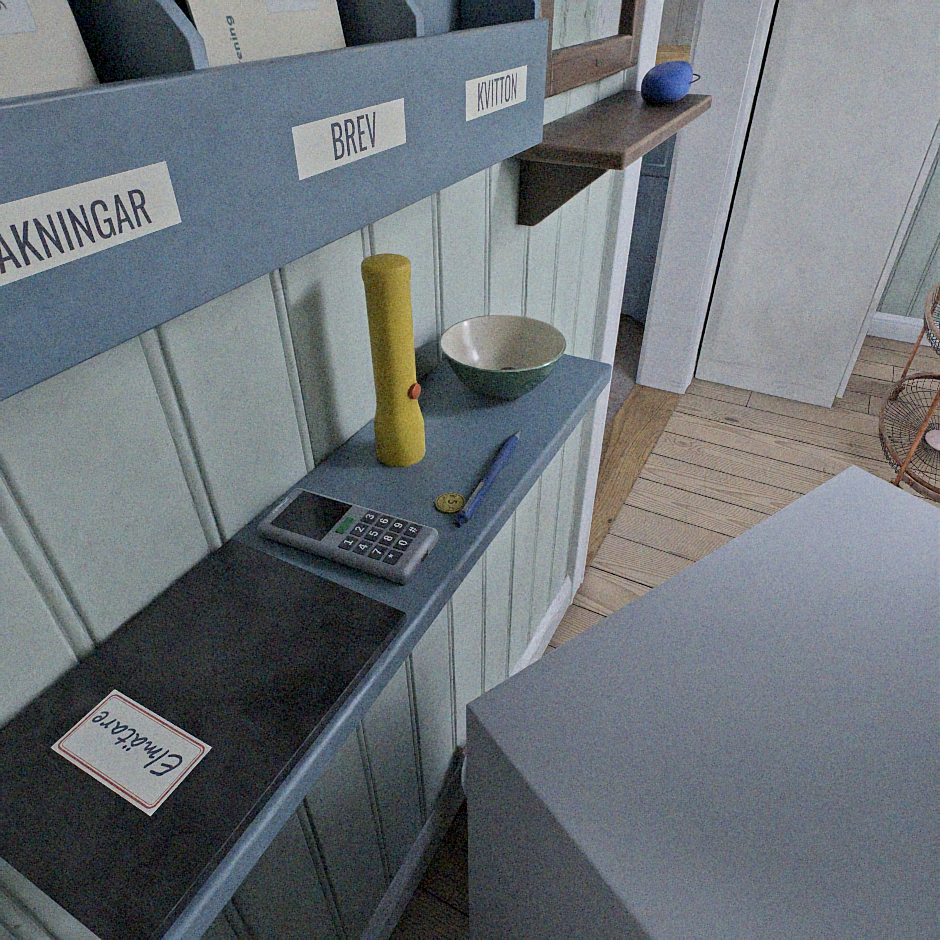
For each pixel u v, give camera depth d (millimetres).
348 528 477
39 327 242
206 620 416
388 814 966
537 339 666
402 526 477
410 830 1078
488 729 445
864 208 2003
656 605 530
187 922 293
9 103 214
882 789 410
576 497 1452
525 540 1193
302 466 546
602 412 1380
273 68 303
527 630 1398
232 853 315
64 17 271
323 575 459
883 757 427
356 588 449
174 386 413
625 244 1171
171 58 281
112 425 378
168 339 395
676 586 546
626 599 1665
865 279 2102
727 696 463
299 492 510
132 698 372
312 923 830
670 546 1815
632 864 377
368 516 486
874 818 396
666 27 2601
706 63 1872
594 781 416
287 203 334
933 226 2536
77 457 365
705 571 559
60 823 318
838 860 378
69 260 244
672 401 2405
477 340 675
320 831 774
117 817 320
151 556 431
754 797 407
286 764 340
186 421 428
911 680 472
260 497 510
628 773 420
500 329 678
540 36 523
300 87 320
